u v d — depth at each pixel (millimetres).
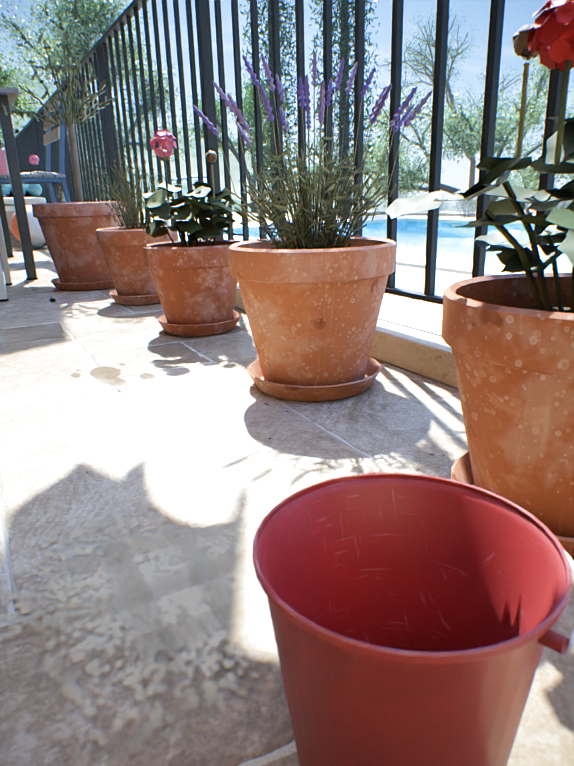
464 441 764
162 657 418
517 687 244
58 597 483
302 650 250
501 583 322
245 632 438
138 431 828
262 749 347
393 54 990
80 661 417
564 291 633
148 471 706
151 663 411
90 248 2092
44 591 494
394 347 1090
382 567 364
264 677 399
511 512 317
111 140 2808
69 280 2146
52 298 1950
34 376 1105
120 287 1814
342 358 910
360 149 1124
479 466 559
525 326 443
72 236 2058
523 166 508
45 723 368
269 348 924
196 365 1147
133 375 1097
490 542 327
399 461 713
